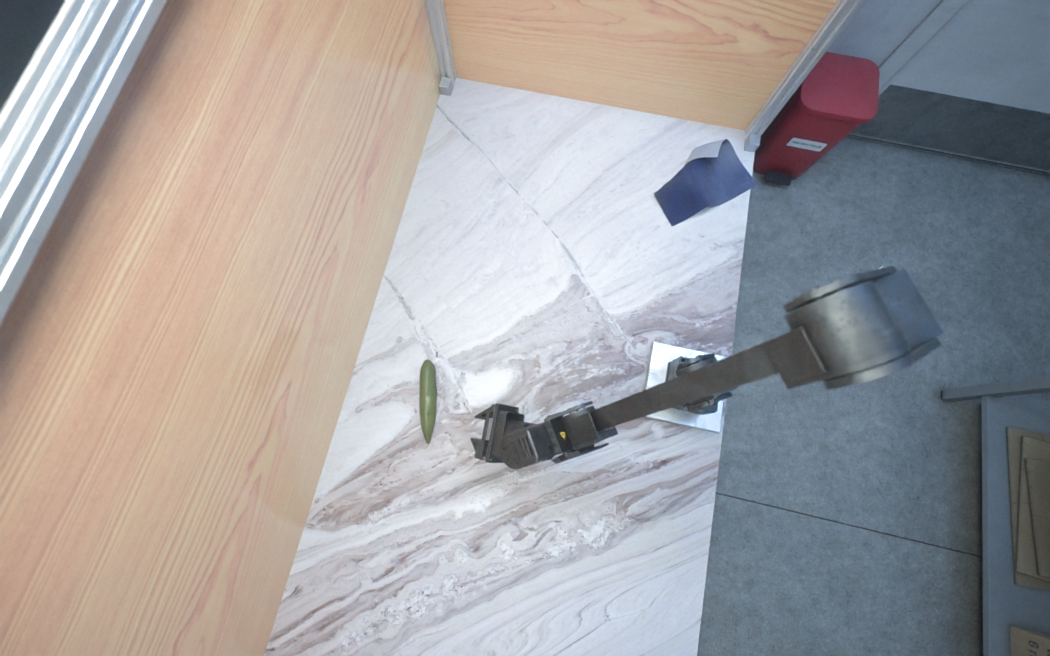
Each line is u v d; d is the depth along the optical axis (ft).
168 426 1.565
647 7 2.709
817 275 5.684
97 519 1.370
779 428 5.239
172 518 1.677
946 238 5.795
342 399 2.956
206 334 1.648
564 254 3.223
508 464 2.198
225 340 1.753
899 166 6.046
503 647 2.639
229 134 1.555
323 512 2.820
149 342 1.417
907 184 5.981
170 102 1.314
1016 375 5.372
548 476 2.864
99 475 1.345
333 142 2.203
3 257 0.943
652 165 3.391
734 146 3.426
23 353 1.079
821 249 5.767
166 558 1.690
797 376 1.228
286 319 2.130
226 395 1.827
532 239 3.252
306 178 2.048
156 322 1.427
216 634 2.115
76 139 1.014
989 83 5.024
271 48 1.663
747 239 5.805
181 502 1.705
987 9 4.348
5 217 0.915
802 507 5.033
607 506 2.820
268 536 2.394
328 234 2.341
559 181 3.363
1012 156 5.855
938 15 4.448
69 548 1.300
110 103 1.066
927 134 5.833
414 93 3.049
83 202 1.139
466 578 2.727
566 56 3.168
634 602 2.691
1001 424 4.722
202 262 1.558
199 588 1.919
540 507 2.820
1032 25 4.390
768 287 5.649
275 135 1.784
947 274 5.679
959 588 4.833
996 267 5.698
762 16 2.612
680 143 3.435
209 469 1.821
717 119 3.413
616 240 3.247
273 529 2.430
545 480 2.859
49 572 1.257
